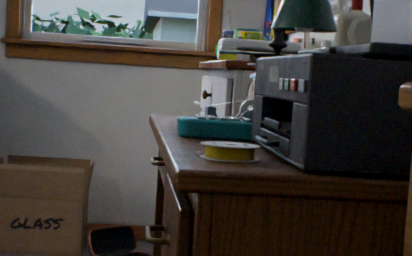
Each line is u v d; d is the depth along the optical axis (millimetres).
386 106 984
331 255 984
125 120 3978
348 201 980
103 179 3994
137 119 3983
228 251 972
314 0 1574
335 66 974
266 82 1279
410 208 785
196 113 4007
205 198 963
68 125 3955
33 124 3939
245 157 1081
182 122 1432
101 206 4005
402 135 989
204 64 2775
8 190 3541
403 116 987
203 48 4012
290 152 1064
